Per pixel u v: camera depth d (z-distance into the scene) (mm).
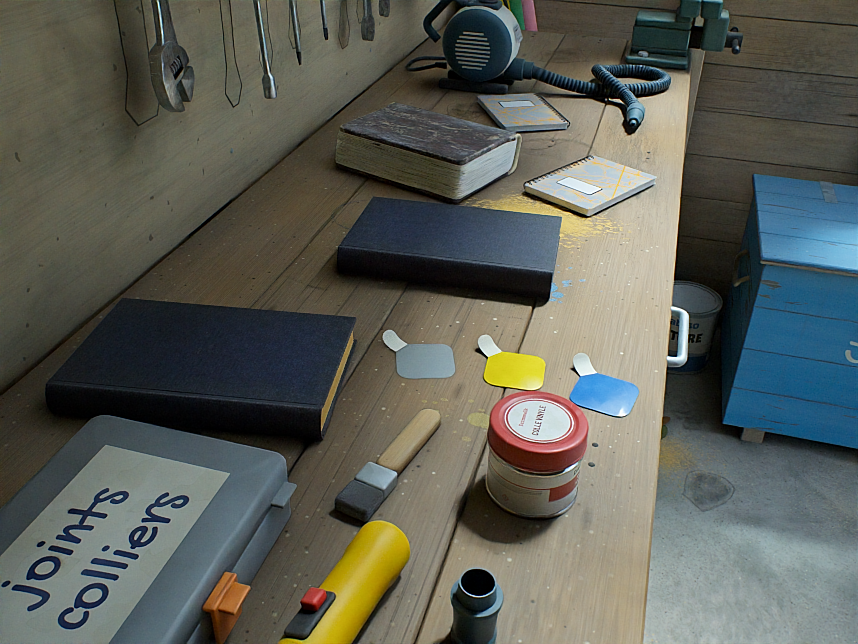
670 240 968
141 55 807
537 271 832
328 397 676
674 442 1982
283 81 1117
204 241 938
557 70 1559
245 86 1018
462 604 477
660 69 1582
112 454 555
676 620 1552
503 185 1093
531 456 558
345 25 1295
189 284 856
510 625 514
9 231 676
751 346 1852
